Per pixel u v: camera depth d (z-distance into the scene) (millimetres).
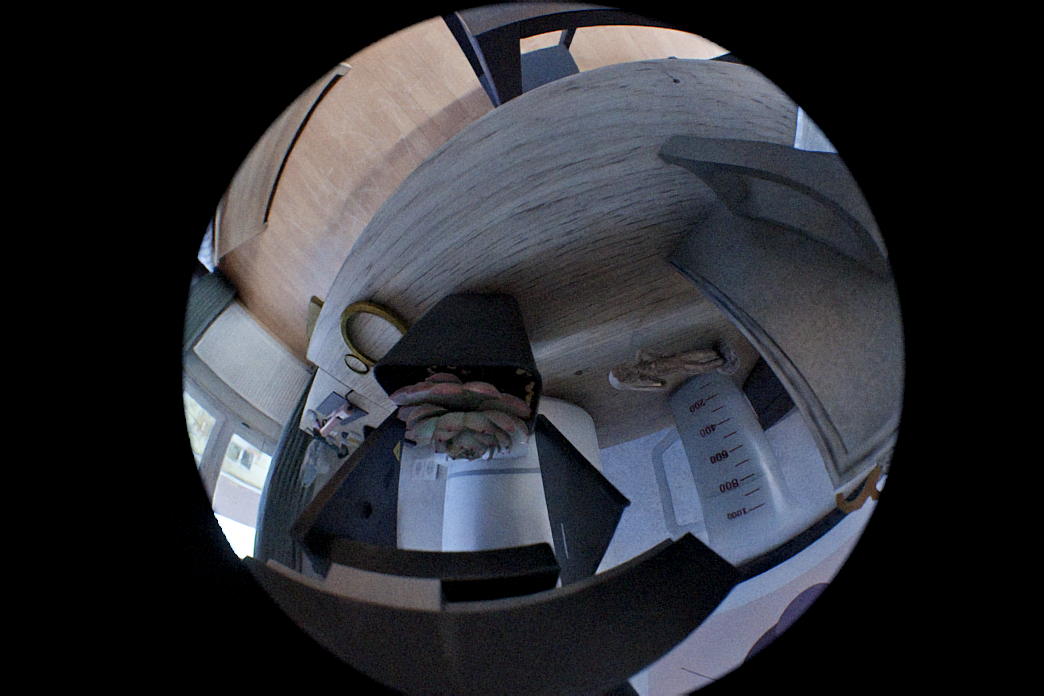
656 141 53
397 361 61
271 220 349
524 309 126
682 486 272
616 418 263
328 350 132
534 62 177
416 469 619
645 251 99
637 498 301
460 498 136
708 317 136
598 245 97
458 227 84
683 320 139
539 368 171
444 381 69
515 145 58
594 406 230
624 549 253
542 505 125
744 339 159
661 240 93
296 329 960
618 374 139
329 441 656
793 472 159
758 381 195
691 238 81
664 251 98
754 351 177
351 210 559
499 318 89
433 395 67
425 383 65
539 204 80
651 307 129
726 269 57
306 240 558
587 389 201
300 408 964
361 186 495
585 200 79
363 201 551
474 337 76
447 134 441
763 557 112
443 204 74
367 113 247
